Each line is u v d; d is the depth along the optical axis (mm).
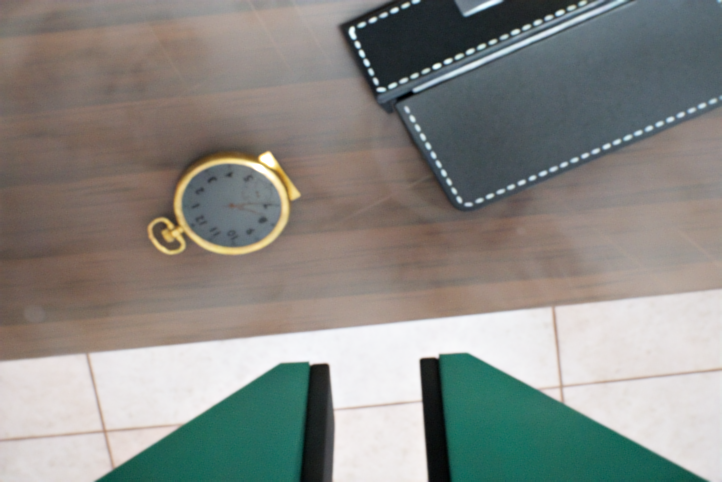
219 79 483
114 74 483
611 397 1123
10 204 497
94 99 486
